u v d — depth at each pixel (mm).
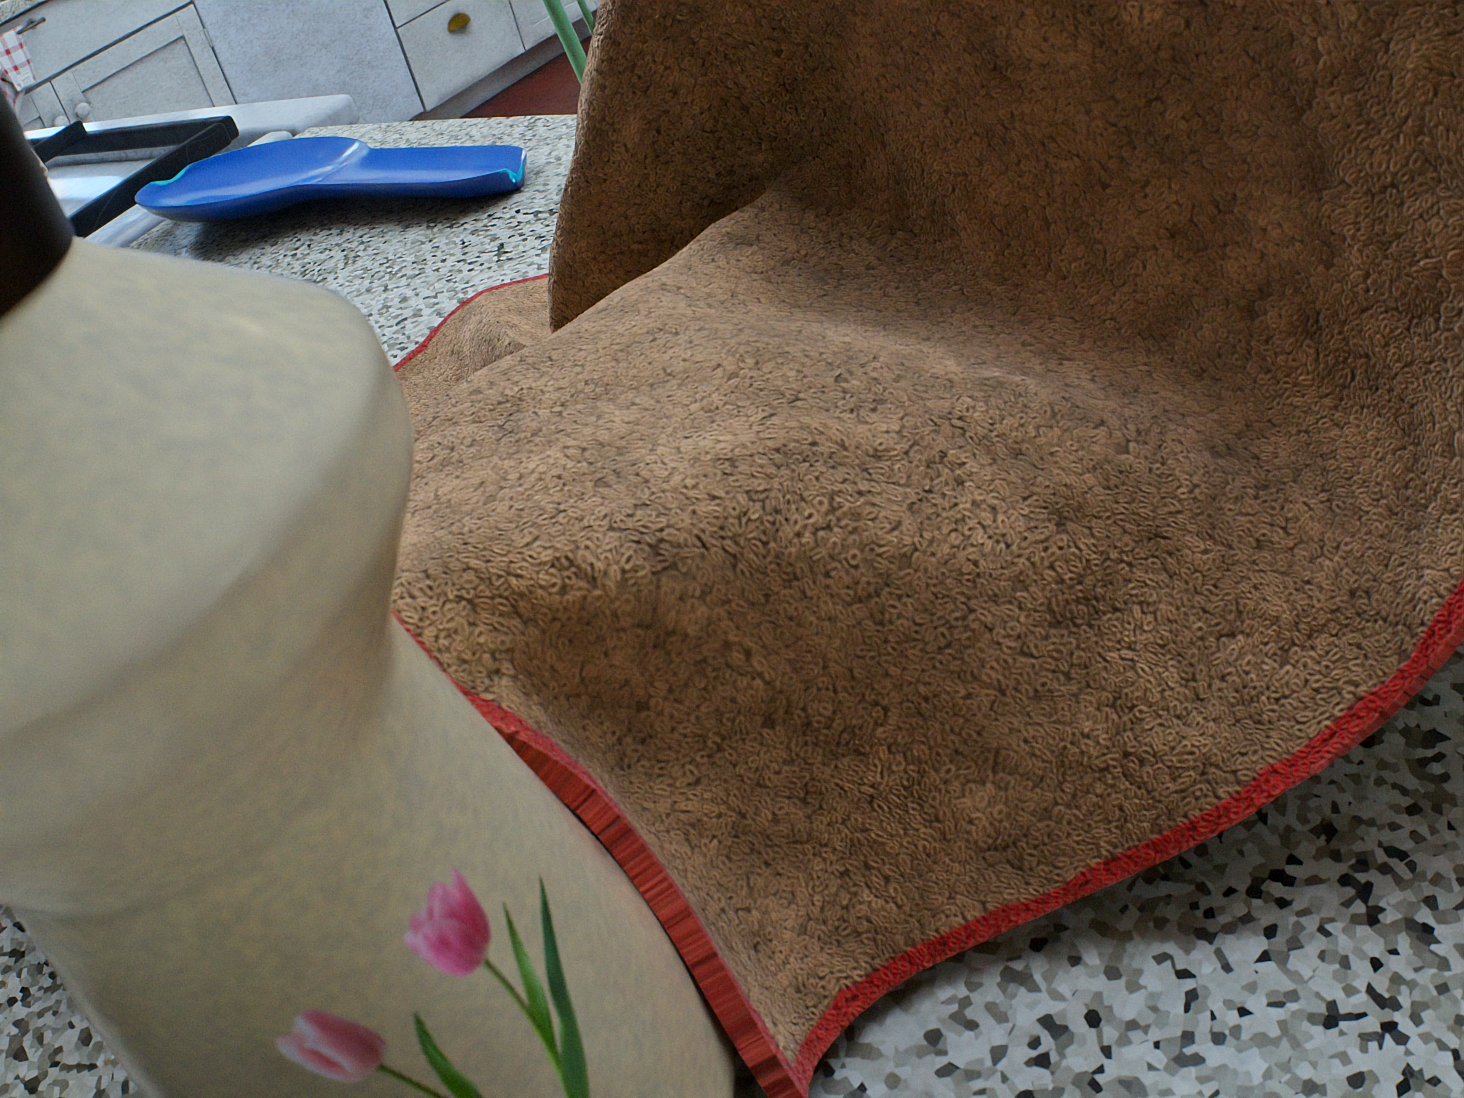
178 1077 103
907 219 227
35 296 78
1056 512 169
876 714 166
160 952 93
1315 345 168
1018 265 207
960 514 165
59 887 80
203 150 597
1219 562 168
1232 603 166
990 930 169
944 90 202
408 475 94
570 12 3859
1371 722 152
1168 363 189
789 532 161
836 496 164
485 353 317
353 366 90
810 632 163
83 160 764
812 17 221
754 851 168
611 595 156
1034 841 167
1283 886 169
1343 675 157
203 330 84
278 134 615
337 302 99
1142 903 173
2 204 74
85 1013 105
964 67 196
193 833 84
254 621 76
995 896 168
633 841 152
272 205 482
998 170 201
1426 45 137
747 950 162
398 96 3346
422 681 114
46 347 76
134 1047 102
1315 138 155
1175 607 167
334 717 93
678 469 166
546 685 160
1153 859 162
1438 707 185
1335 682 157
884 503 165
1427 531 153
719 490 162
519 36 3692
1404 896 162
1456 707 184
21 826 70
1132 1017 160
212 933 94
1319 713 157
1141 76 172
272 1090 103
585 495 164
